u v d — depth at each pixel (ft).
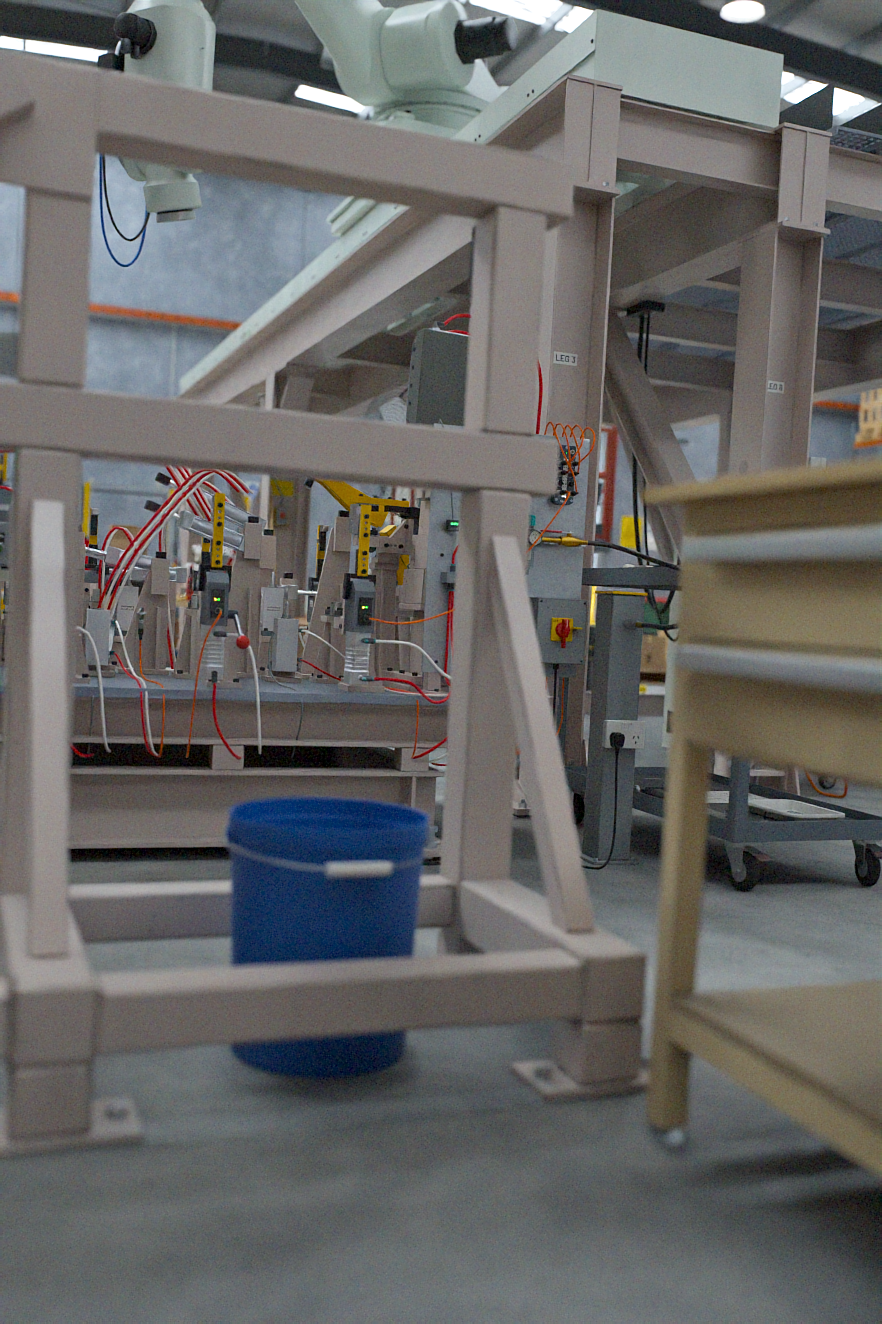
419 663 12.023
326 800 6.840
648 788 12.222
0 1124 5.210
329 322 23.747
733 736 4.956
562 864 6.502
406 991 5.618
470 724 7.426
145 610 12.206
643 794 11.949
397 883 6.079
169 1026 5.249
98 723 10.515
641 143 14.581
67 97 6.397
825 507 4.549
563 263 14.323
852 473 4.215
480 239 7.478
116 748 13.554
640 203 17.943
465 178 7.201
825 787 17.641
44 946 5.449
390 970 5.651
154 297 72.029
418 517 12.478
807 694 4.536
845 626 4.355
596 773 11.599
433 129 21.697
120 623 12.723
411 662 12.212
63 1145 5.093
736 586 4.971
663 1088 5.440
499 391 7.357
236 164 6.830
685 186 17.087
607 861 11.195
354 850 5.905
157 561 12.127
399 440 7.159
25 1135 5.070
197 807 10.858
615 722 11.395
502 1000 5.790
